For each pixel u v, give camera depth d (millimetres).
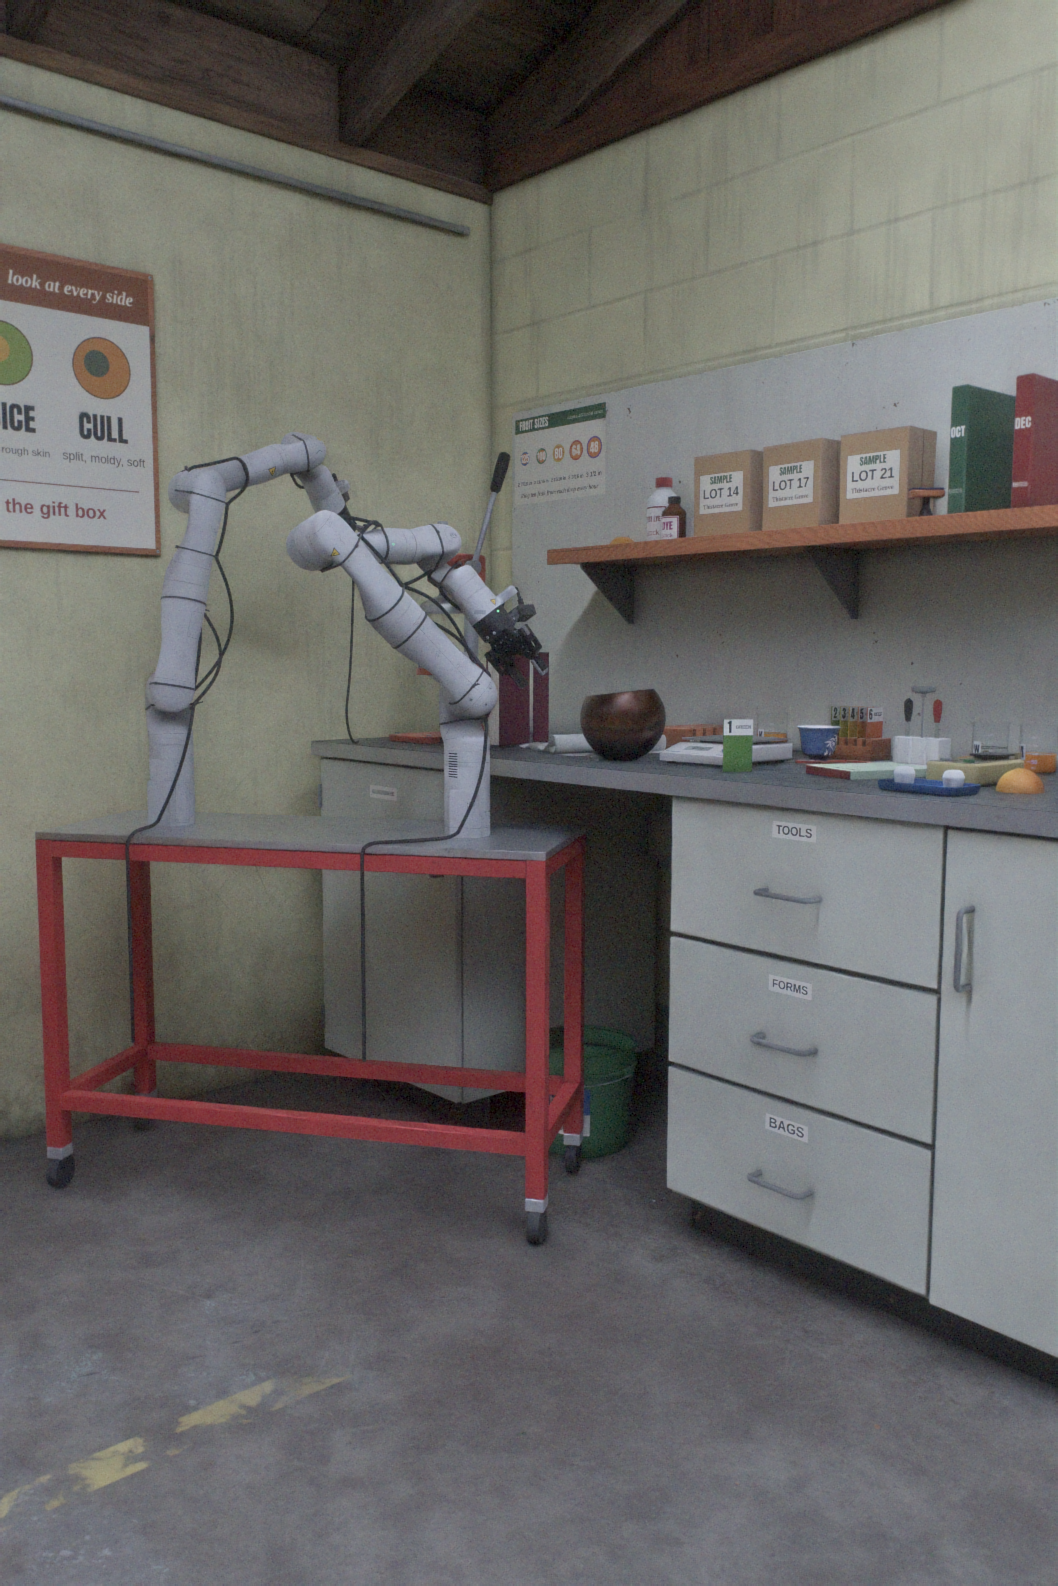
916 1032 2017
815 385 2856
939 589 2664
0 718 2867
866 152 2745
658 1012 3382
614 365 3339
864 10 2701
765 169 2942
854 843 2078
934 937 1981
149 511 3045
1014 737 2563
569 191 3418
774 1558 1596
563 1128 2763
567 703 3531
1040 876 1846
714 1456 1798
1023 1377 1997
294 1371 2008
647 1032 3347
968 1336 2076
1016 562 2534
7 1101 2950
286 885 3396
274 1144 2935
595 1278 2308
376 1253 2403
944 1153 1995
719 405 3062
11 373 2809
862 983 2086
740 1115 2300
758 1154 2275
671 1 3109
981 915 1919
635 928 3282
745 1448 1816
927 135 2637
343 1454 1800
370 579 2362
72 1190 2682
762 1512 1681
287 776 3370
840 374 2806
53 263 2849
